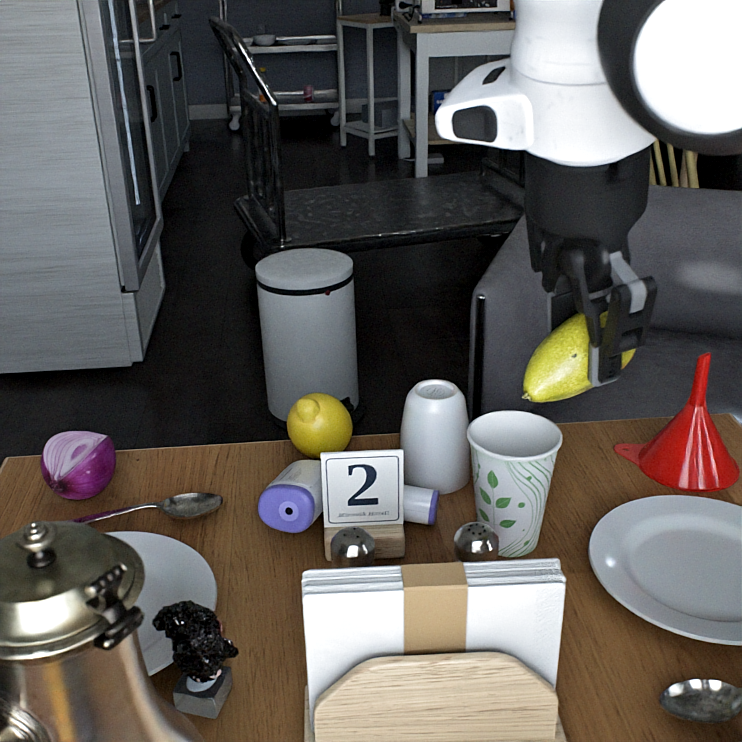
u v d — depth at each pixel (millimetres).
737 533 791
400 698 576
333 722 583
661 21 355
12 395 2671
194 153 5380
